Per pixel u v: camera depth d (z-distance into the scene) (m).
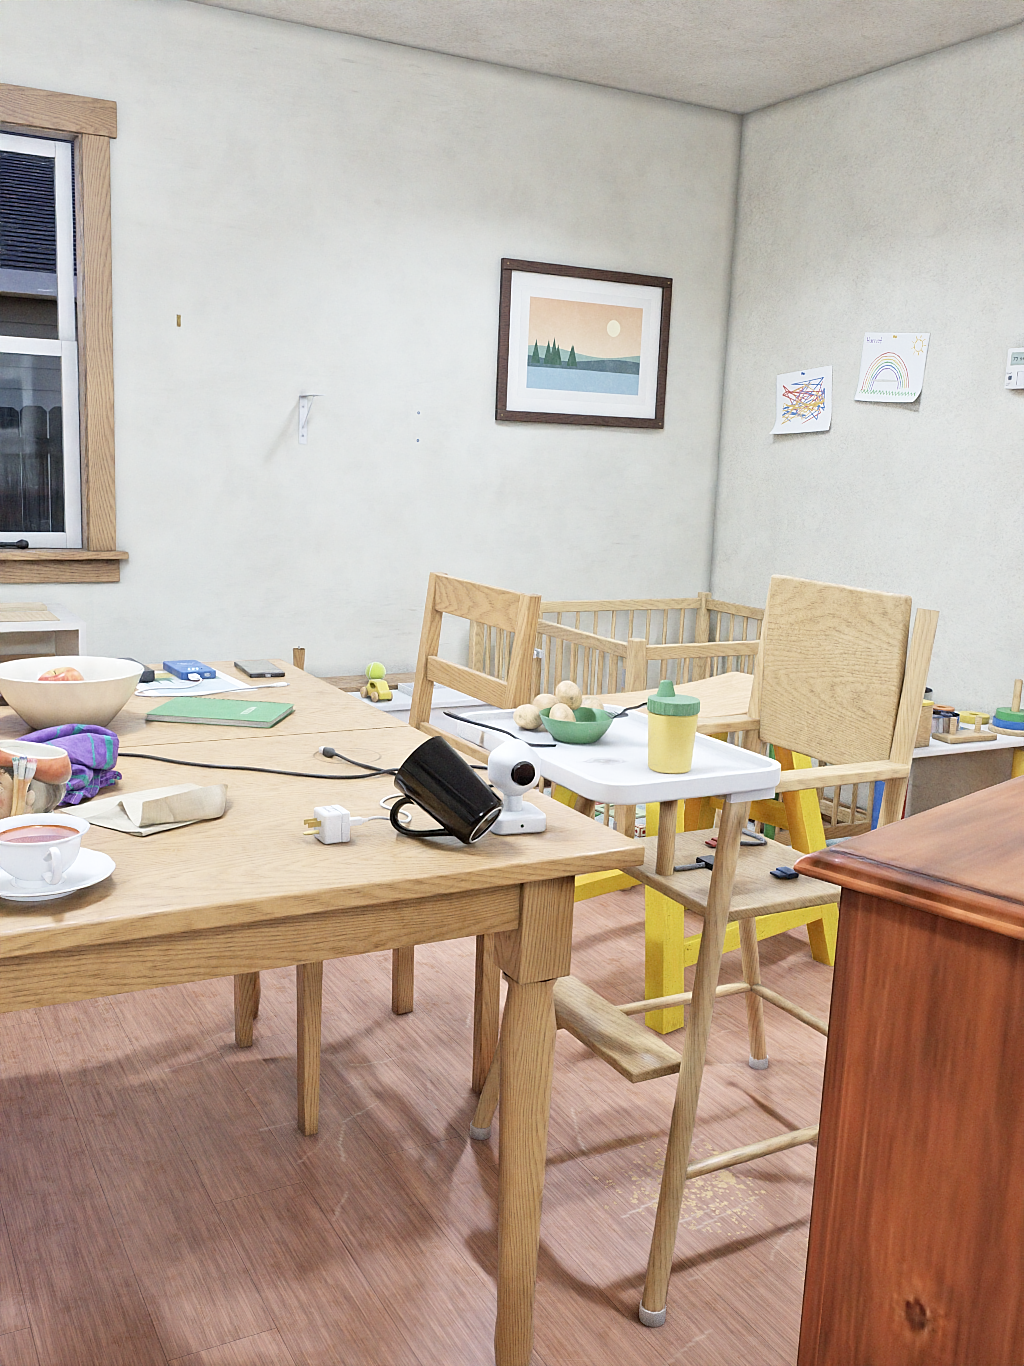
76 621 3.367
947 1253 1.025
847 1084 1.075
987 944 0.974
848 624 2.051
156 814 1.477
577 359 4.398
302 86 3.793
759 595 4.604
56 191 3.627
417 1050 2.578
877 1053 1.052
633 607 4.587
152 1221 1.982
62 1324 1.745
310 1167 2.147
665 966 2.706
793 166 4.330
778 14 3.510
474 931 1.489
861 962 1.054
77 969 1.271
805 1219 2.057
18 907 1.223
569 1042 2.641
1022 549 3.586
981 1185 0.998
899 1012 1.033
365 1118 2.310
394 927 1.436
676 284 4.545
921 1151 1.032
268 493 3.969
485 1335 1.757
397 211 4.003
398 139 3.963
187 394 3.796
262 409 3.912
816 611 2.116
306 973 2.183
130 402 3.722
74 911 1.219
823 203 4.212
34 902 1.238
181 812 1.498
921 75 3.818
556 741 1.964
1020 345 3.557
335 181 3.892
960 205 3.715
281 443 3.960
